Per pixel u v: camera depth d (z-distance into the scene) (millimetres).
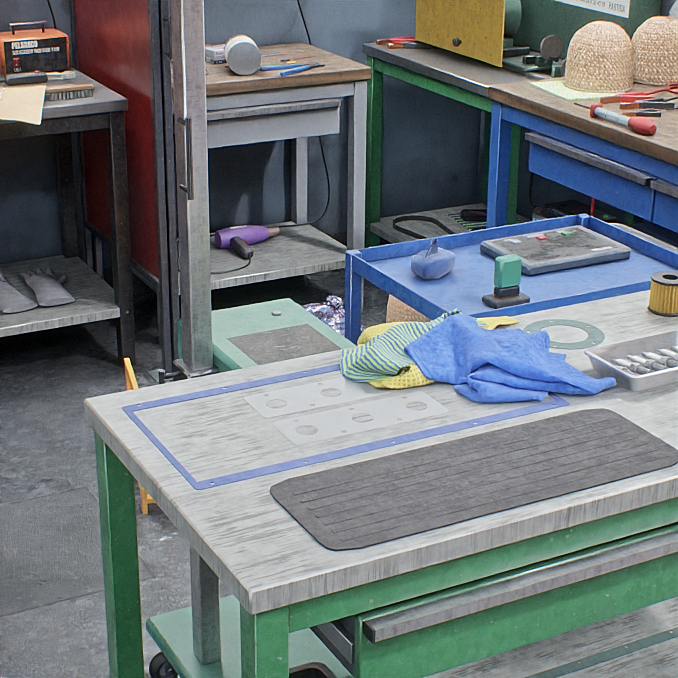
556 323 2432
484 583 1835
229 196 5116
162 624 2900
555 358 2262
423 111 5380
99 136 4588
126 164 4244
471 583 1834
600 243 2959
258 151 5110
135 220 4409
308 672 2367
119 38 4261
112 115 4170
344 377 2207
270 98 4510
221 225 5140
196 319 2503
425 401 2130
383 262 2908
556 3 4746
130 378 3590
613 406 2120
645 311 2491
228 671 2752
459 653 1852
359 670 1782
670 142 3535
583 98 3981
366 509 1814
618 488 1879
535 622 1900
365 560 1707
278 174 5179
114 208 4274
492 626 1864
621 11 4456
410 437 2015
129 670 2270
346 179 5322
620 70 4024
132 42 4165
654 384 2182
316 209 5304
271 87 4482
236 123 4482
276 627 1688
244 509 1818
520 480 1891
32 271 4642
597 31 4020
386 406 2112
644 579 1974
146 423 2052
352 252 2872
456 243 2998
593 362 2237
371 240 5255
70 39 4649
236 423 2055
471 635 1852
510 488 1870
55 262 4789
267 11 4943
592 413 2089
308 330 2636
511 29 4851
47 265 4760
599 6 4548
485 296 2687
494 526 1787
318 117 4612
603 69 4013
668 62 4135
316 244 4992
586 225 3123
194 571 2716
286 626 1695
